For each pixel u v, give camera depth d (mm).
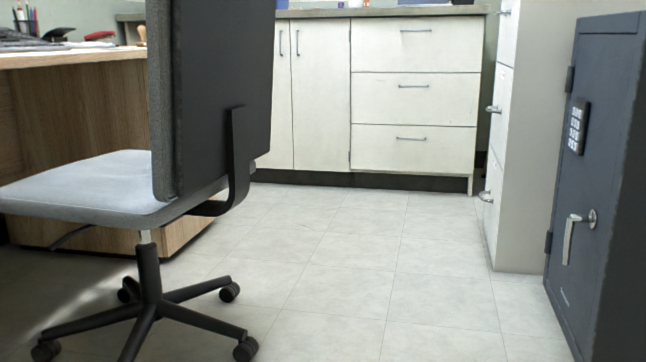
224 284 1462
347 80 2381
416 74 2303
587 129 1209
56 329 1219
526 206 1582
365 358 1228
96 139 1657
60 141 1690
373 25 2283
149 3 808
